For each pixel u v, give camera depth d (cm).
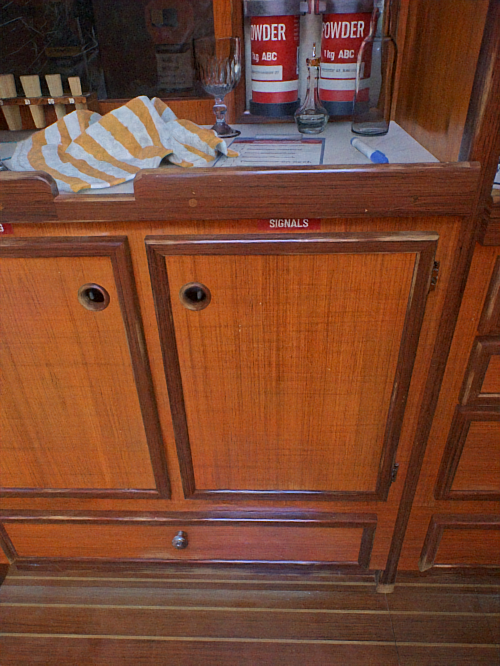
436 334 70.6
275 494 88.3
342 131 87.4
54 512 95.2
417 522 94.3
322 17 83.0
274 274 64.8
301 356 72.0
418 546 98.5
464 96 60.7
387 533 96.5
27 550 101.8
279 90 85.7
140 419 80.1
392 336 69.5
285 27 80.8
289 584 110.5
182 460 84.1
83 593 110.1
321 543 96.9
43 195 59.2
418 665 96.1
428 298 67.4
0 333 71.6
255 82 86.7
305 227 62.2
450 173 56.1
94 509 95.6
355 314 67.7
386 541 98.0
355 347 70.7
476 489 86.6
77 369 74.8
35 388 77.2
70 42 98.6
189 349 72.0
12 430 82.6
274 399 76.7
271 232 62.9
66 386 76.8
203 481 88.0
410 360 70.8
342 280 64.9
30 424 81.6
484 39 53.2
